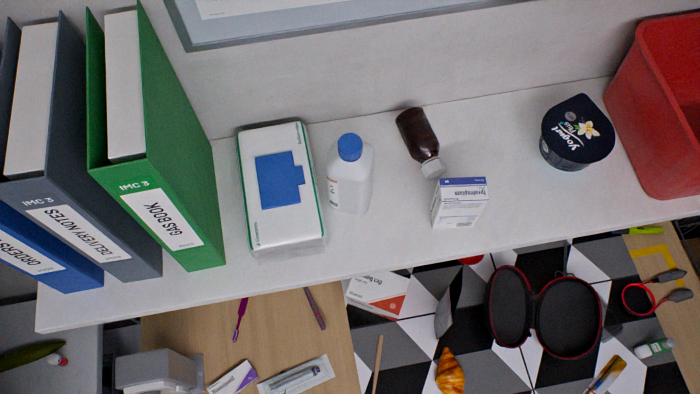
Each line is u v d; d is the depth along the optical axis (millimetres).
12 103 524
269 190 737
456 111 855
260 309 1263
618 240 1323
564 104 786
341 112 838
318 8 623
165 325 1250
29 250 588
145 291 734
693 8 762
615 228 776
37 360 1181
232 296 733
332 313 1257
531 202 784
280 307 1265
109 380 1517
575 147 754
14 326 1214
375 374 1190
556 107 784
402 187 798
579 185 795
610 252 1310
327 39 682
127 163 468
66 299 731
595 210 777
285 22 633
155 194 525
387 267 745
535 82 862
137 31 543
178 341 1234
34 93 511
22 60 529
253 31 637
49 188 479
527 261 1303
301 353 1219
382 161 817
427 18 680
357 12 640
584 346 1163
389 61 745
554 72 846
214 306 1268
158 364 1020
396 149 826
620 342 1217
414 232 766
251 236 716
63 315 722
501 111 854
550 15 719
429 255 751
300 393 1181
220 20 612
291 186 739
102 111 528
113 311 723
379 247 757
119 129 492
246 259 752
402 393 1176
